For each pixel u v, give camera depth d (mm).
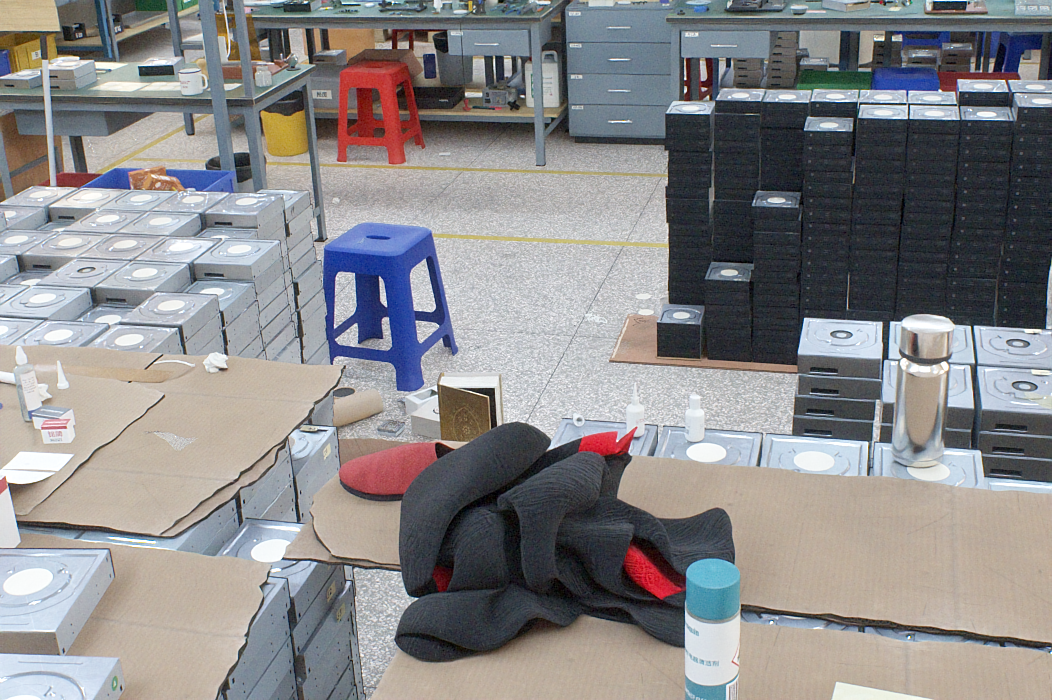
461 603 1491
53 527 1794
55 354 2307
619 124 6963
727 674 1315
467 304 5080
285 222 3628
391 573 3415
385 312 4746
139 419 2062
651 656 1466
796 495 1769
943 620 1504
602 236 5729
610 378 4424
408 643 1488
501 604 1517
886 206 4150
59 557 1643
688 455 1903
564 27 7146
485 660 1475
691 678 1327
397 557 1671
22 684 1413
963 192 4076
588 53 6854
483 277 5337
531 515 1512
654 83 6831
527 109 7099
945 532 1671
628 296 5084
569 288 5187
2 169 5472
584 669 1450
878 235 4194
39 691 1397
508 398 4319
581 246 5624
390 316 4338
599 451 1685
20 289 3007
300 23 6764
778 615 1545
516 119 7041
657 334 4506
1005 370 2309
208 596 1621
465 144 7195
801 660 1451
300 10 6834
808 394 2442
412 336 4367
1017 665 1426
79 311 2961
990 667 1425
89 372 2230
